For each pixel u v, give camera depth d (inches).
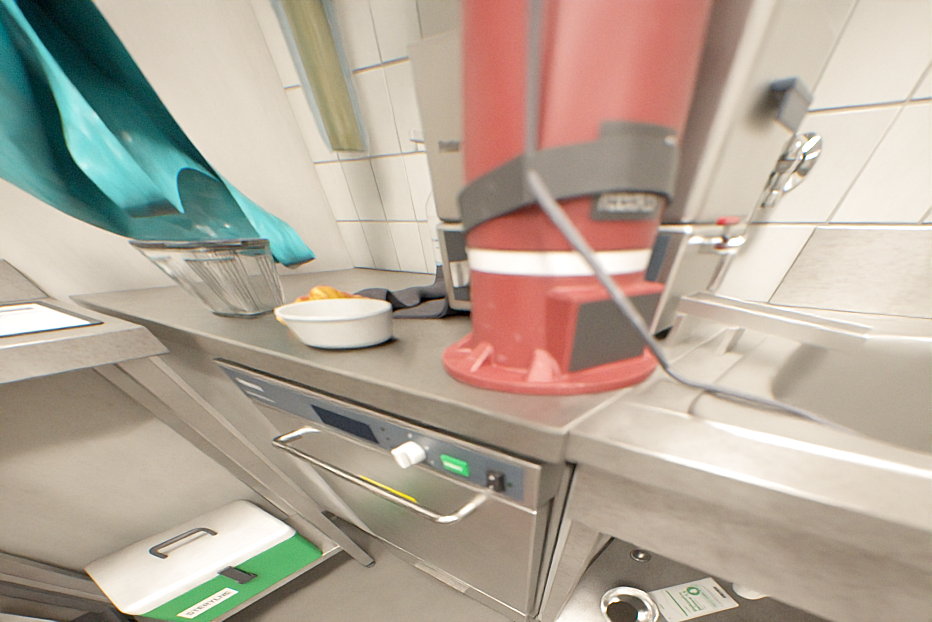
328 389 12.74
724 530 8.53
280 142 24.80
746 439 7.66
